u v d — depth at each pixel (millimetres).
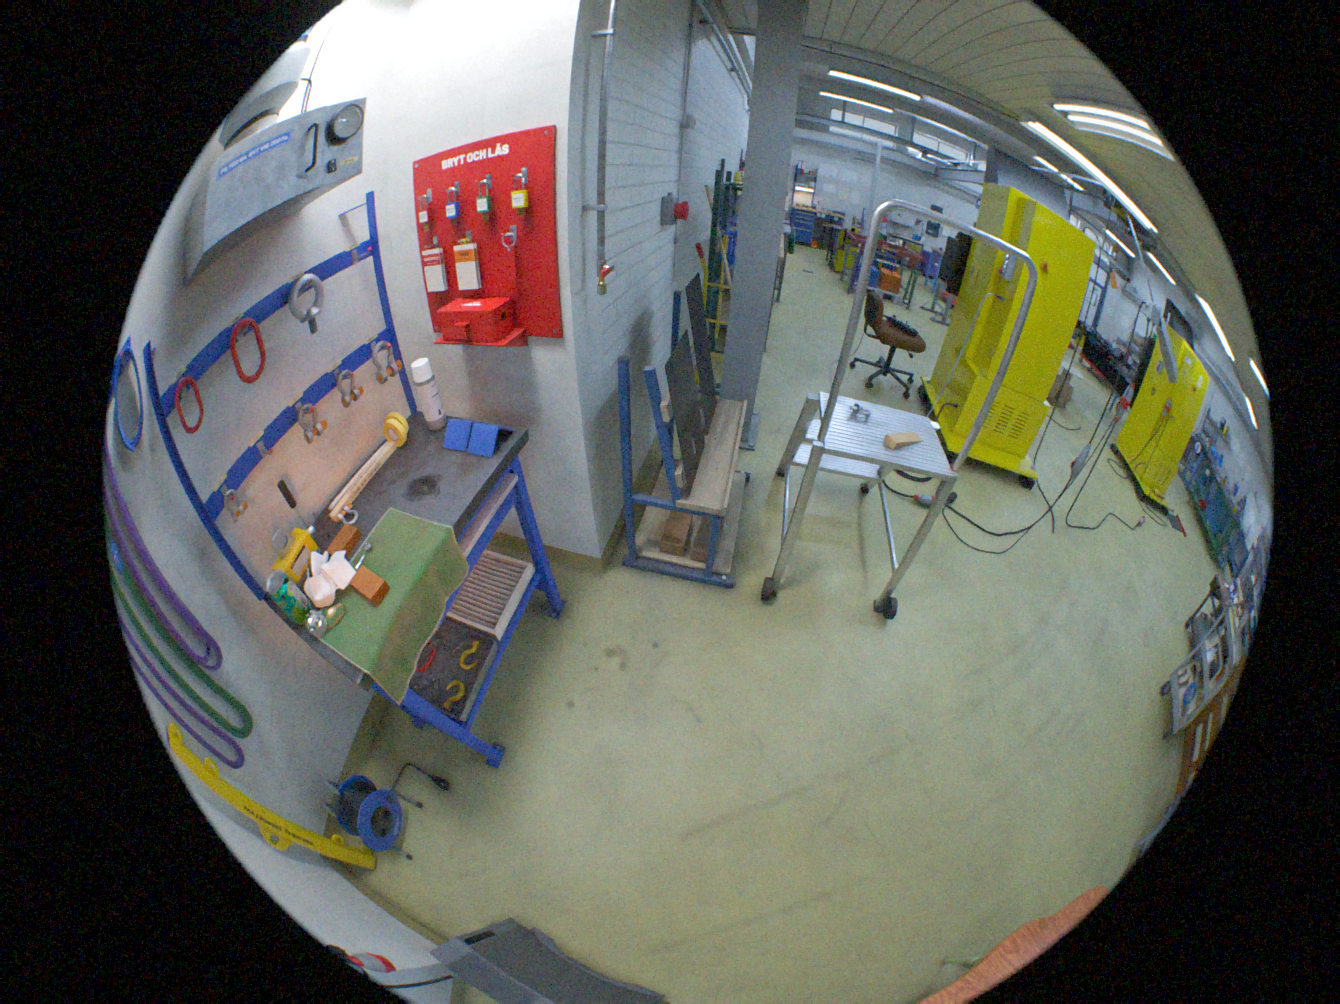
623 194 1086
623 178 1046
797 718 1317
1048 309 1735
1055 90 470
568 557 1721
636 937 671
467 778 1031
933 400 2887
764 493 2178
